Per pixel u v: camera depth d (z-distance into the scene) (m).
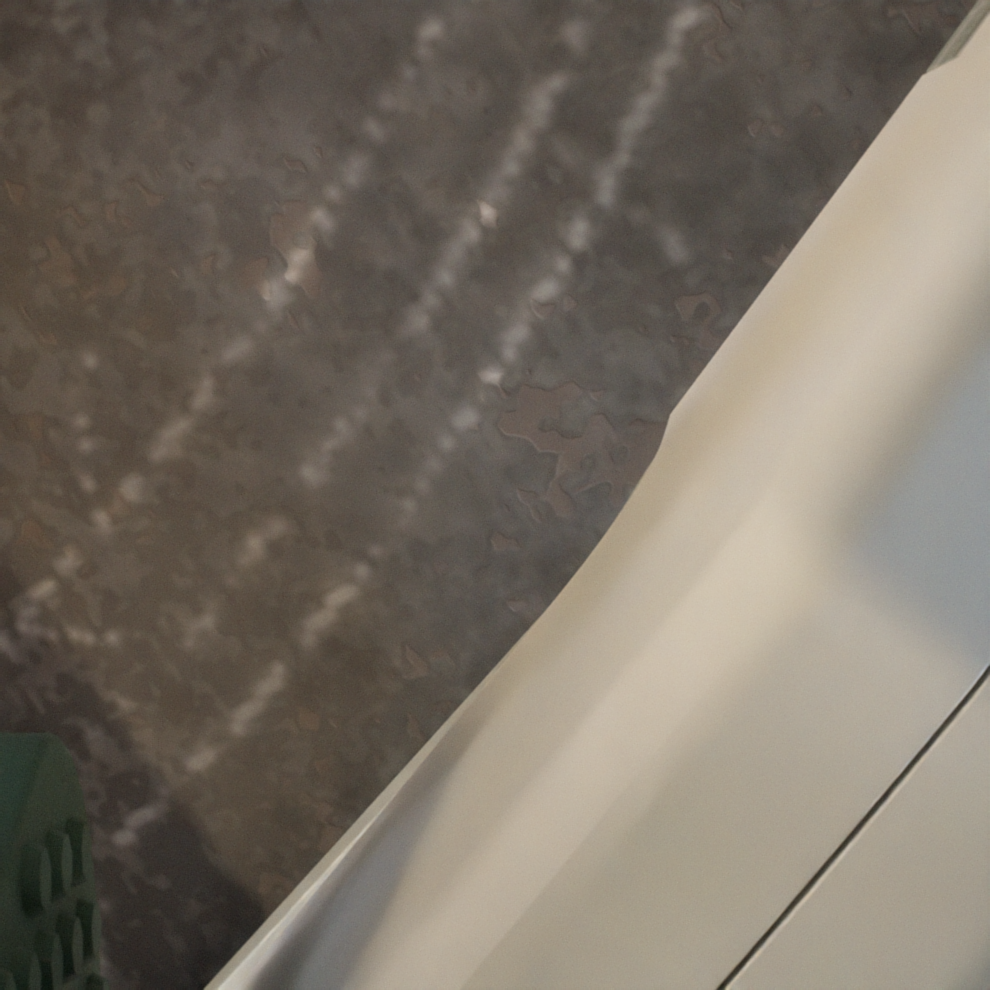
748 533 0.082
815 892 0.082
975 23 0.112
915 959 0.082
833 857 0.082
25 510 0.148
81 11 0.136
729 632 0.081
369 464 0.143
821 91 0.131
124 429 0.145
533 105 0.134
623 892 0.082
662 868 0.082
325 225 0.138
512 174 0.136
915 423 0.081
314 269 0.139
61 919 0.103
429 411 0.141
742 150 0.133
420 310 0.139
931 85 0.112
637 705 0.082
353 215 0.138
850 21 0.129
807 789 0.081
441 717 0.148
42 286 0.143
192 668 0.150
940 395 0.082
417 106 0.135
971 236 0.084
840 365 0.085
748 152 0.133
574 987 0.083
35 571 0.149
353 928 0.098
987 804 0.081
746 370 0.104
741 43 0.131
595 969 0.083
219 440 0.144
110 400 0.144
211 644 0.149
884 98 0.131
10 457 0.147
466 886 0.085
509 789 0.088
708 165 0.133
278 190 0.138
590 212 0.136
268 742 0.151
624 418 0.139
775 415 0.090
